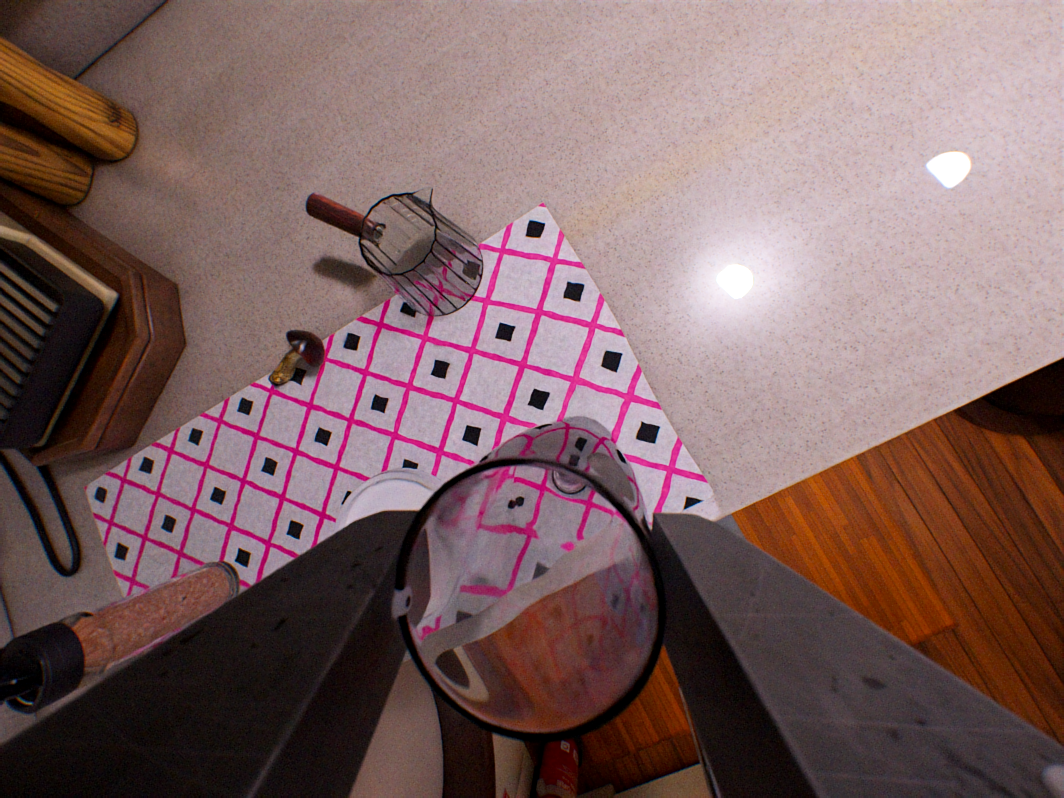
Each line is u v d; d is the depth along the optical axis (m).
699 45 0.286
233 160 0.359
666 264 0.281
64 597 0.366
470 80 0.319
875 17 0.265
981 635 0.975
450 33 0.325
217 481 0.337
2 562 0.384
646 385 0.275
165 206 0.371
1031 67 0.246
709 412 0.270
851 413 0.254
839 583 1.038
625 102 0.294
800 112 0.271
